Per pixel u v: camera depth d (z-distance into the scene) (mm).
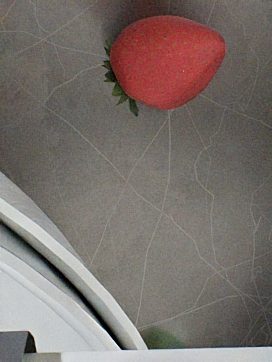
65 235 226
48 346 190
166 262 235
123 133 209
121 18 191
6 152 209
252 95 206
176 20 176
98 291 133
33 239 126
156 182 218
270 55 200
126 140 210
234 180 220
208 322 250
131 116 206
